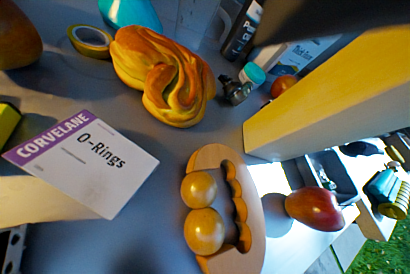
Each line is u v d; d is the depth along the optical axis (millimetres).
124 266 99
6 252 69
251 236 132
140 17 192
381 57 94
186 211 135
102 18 193
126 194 94
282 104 165
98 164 94
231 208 159
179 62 161
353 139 143
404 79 82
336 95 114
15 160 77
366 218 323
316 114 124
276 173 223
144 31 149
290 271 159
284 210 196
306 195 170
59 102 125
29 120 110
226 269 105
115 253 100
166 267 110
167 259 113
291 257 168
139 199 122
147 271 104
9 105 98
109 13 183
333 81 119
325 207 153
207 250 98
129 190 96
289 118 150
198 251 100
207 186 114
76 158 90
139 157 108
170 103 142
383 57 94
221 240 104
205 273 102
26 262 81
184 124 165
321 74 131
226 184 170
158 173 138
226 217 152
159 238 116
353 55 110
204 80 174
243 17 245
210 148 150
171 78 145
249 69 273
